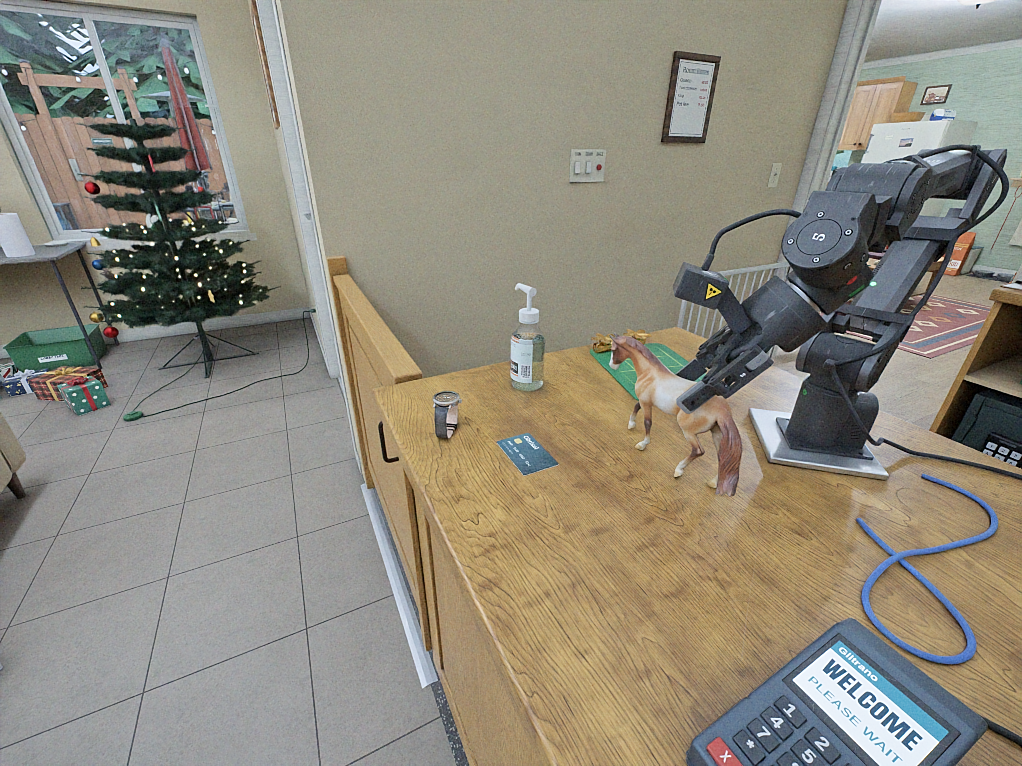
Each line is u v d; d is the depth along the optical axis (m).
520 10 1.465
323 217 1.453
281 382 2.805
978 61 5.158
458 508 0.522
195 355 3.178
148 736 1.097
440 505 0.526
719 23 1.807
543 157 1.704
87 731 1.106
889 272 0.587
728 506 0.526
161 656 1.272
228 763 1.049
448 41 1.410
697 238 2.233
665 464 0.598
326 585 1.483
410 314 1.720
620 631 0.387
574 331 2.121
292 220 3.524
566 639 0.381
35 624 1.357
